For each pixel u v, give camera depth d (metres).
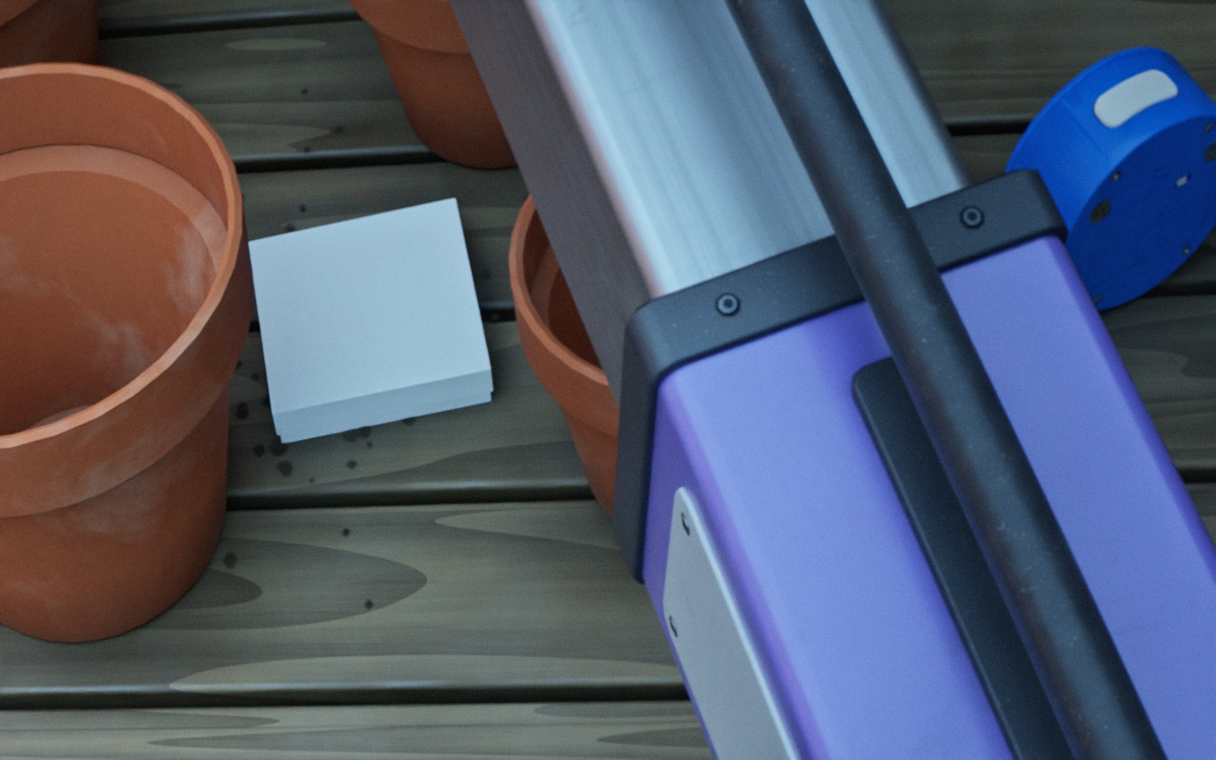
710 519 0.493
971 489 0.451
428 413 0.991
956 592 0.468
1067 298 0.491
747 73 0.533
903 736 0.462
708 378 0.497
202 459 0.909
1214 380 0.919
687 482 0.503
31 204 0.960
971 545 0.471
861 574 0.476
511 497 0.970
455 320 0.989
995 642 0.463
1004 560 0.444
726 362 0.498
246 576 0.968
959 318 0.464
